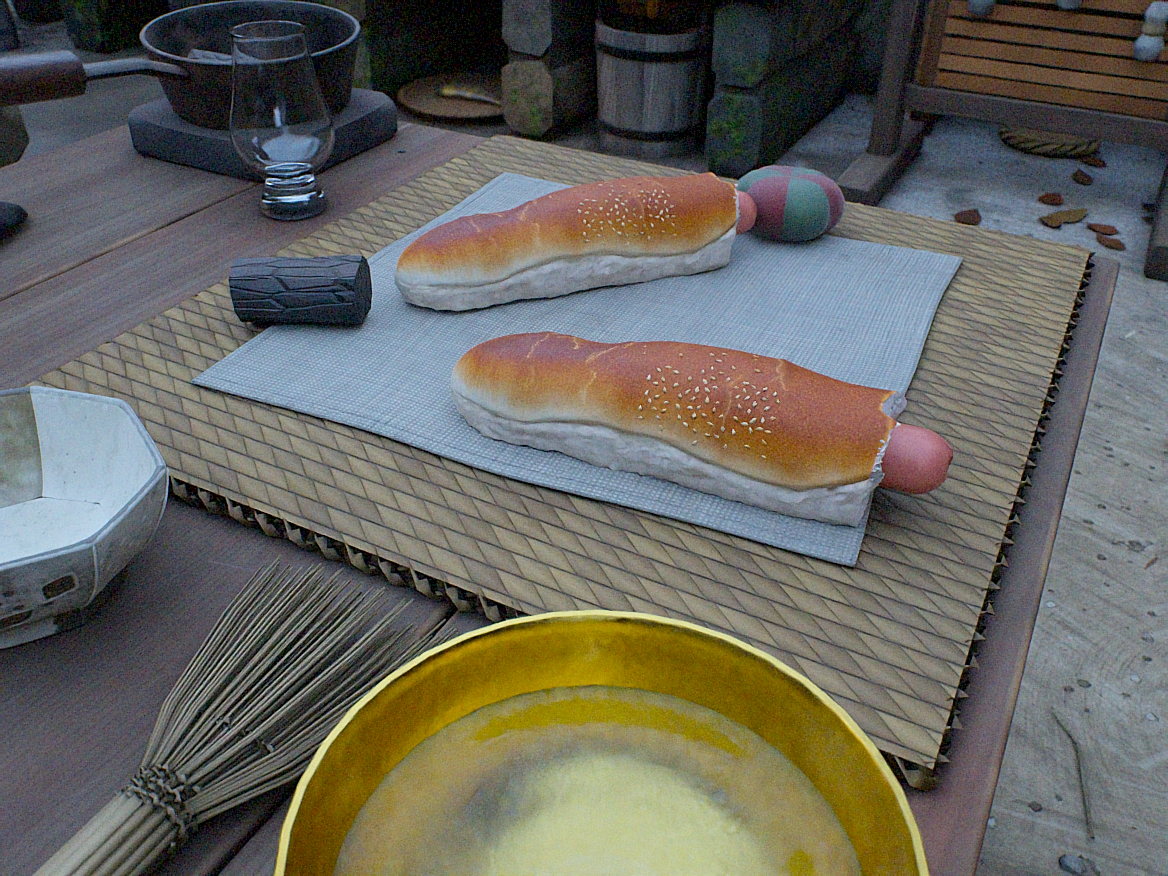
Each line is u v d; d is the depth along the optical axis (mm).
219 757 310
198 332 549
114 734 344
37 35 2745
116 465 418
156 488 374
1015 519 435
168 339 542
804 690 287
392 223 672
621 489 438
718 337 550
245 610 372
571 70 2105
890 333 556
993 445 475
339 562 416
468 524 422
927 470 405
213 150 755
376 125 813
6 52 2602
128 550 374
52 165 775
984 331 566
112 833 288
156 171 769
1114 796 837
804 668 360
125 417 410
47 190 734
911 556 410
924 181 1974
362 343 538
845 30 2246
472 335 547
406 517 425
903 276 615
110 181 750
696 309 576
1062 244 664
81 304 594
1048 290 609
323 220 699
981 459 466
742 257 634
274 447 464
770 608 385
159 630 383
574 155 784
